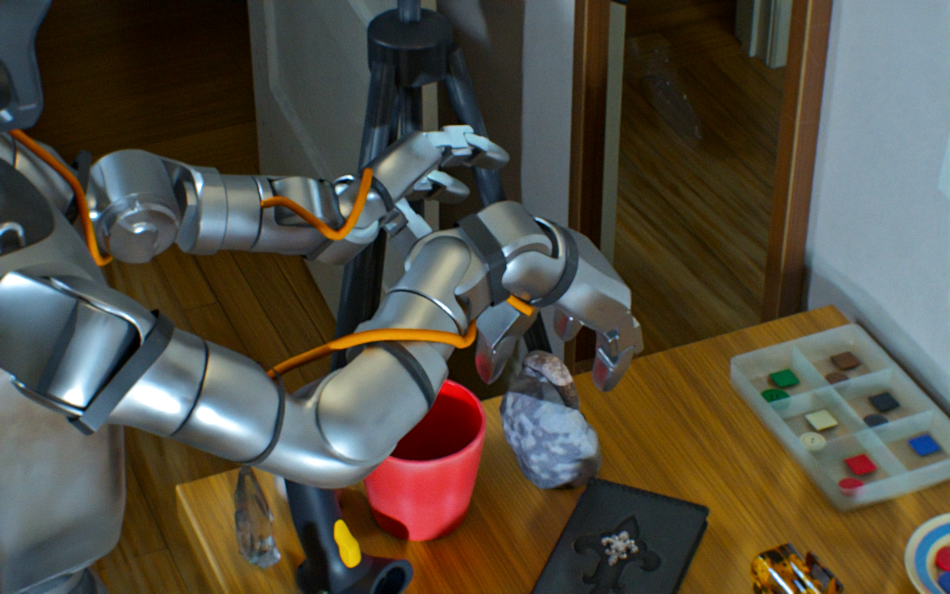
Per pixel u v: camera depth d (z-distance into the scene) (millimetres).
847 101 1844
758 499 1695
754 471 1723
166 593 2678
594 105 2335
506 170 2681
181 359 1294
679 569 1598
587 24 2270
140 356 1279
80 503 1430
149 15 3912
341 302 2023
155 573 2708
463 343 1415
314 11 2893
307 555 1575
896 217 1813
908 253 1808
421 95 1982
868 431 1728
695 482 1712
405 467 1589
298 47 3030
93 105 3651
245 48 3810
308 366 3055
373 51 1933
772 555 1584
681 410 1787
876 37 1774
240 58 3781
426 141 1760
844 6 1811
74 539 1462
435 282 1413
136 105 3650
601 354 1591
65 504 1422
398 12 1929
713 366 1835
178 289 3211
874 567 1631
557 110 2474
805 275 1993
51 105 3651
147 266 3260
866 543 1653
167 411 1294
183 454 2898
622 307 1520
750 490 1704
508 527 1669
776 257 1979
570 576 1588
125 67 3756
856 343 1861
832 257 1936
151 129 3586
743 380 1785
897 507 1686
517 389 1710
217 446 1321
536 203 2610
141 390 1284
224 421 1308
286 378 3033
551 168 2535
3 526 1400
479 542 1655
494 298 1455
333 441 1345
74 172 1577
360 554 1576
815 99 1873
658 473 1721
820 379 1787
